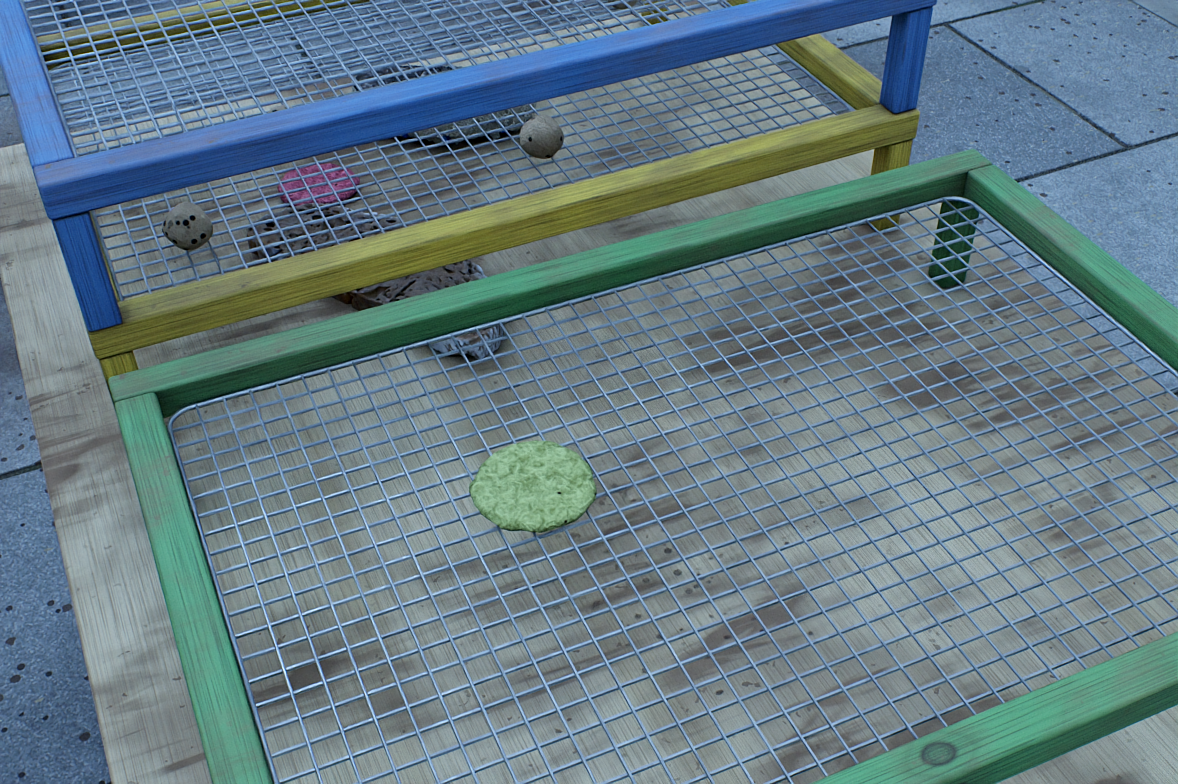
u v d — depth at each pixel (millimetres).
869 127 745
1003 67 1914
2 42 658
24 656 1150
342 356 614
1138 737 537
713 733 541
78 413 692
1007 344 621
